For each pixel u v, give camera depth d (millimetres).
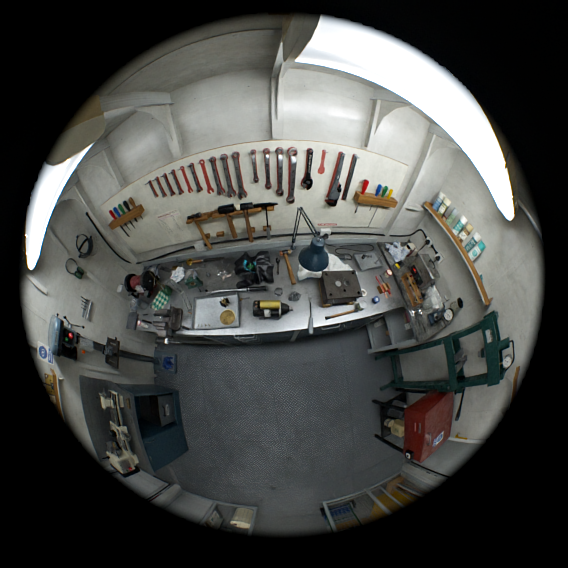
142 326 773
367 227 1134
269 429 1063
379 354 1484
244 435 998
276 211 929
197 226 867
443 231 793
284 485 516
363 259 1158
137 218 707
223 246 1171
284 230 1107
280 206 898
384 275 1077
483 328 282
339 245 1239
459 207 543
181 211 789
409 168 616
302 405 1231
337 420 1091
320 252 554
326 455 810
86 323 490
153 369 1290
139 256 1050
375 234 1202
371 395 1211
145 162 442
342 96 318
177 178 596
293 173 662
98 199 422
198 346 1564
